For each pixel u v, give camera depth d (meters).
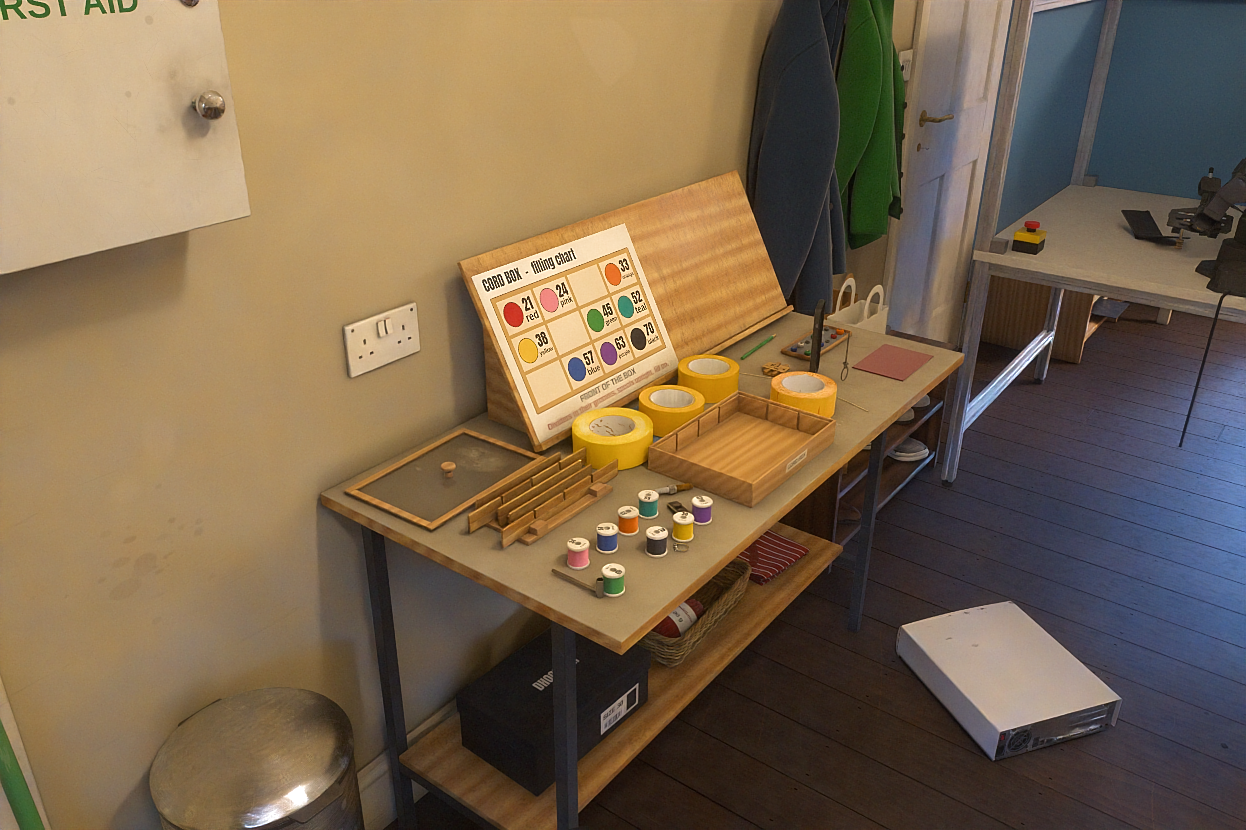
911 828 1.961
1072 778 2.079
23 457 1.223
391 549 1.783
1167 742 2.173
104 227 1.094
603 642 1.299
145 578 1.403
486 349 1.779
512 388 1.692
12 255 1.027
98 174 1.074
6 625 1.262
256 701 1.473
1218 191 2.566
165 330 1.326
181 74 1.116
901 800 2.024
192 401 1.387
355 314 1.574
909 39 2.956
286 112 1.382
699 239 2.139
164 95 1.107
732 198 2.254
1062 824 1.973
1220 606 2.607
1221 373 3.960
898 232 3.243
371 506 1.566
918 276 3.602
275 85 1.358
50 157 1.031
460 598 1.977
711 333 2.108
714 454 1.717
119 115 1.074
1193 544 2.867
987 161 2.720
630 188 2.060
